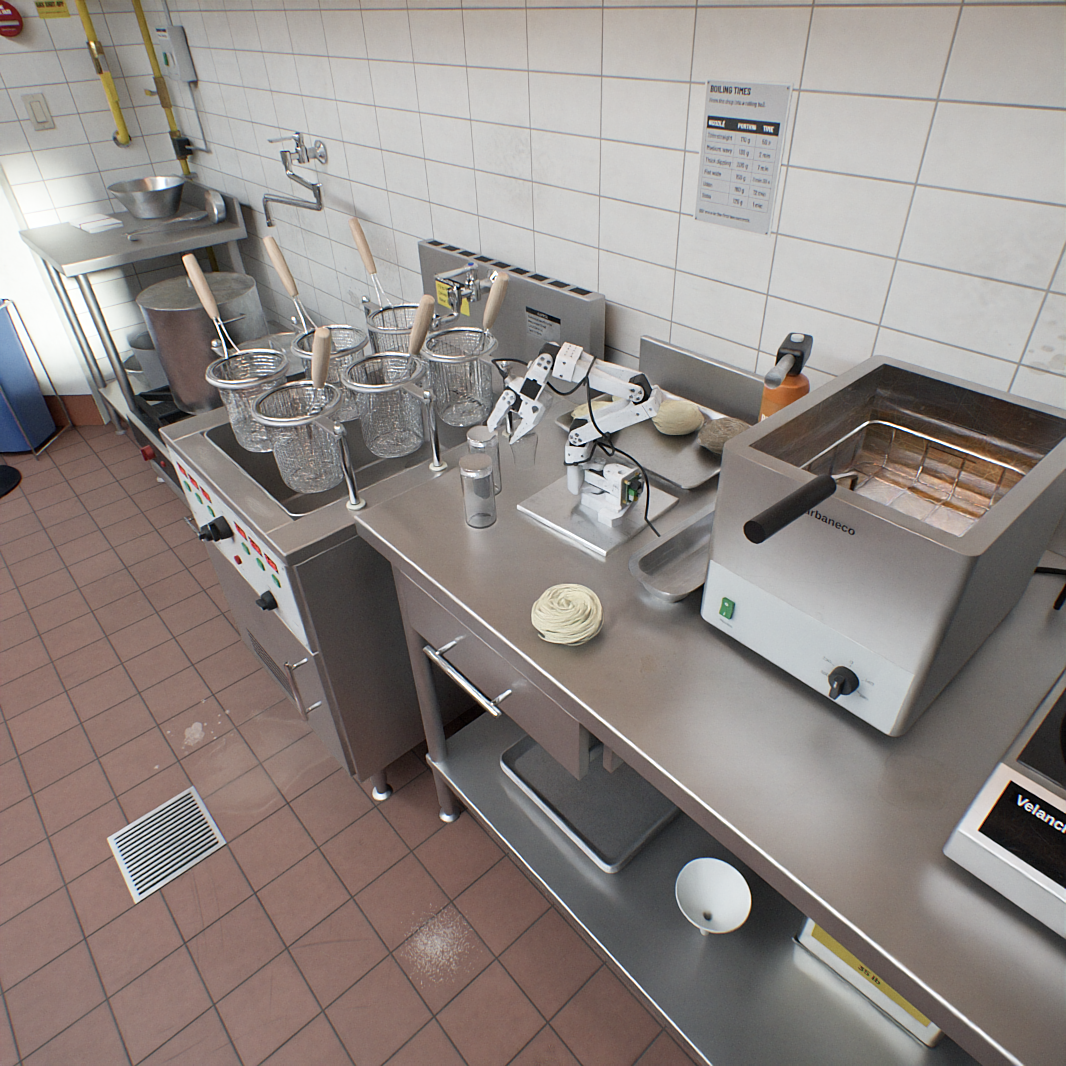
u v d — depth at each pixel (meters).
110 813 1.718
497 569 1.052
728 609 0.880
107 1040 1.343
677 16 1.147
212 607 2.284
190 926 1.503
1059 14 0.812
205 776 1.790
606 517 1.105
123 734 1.901
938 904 0.656
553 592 0.954
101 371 3.164
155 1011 1.379
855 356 1.163
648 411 1.018
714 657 0.903
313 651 1.345
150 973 1.433
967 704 0.833
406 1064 1.298
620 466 1.108
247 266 2.967
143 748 1.863
